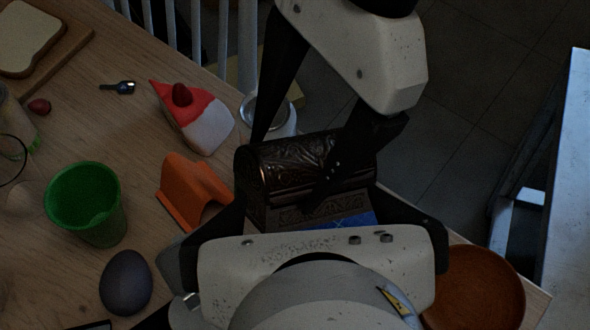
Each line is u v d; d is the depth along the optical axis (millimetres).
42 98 917
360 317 215
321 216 531
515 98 1808
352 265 255
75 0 1023
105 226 761
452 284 795
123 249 834
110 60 970
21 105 936
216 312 324
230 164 887
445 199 1672
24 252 834
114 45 982
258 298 246
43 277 818
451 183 1693
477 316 780
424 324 784
